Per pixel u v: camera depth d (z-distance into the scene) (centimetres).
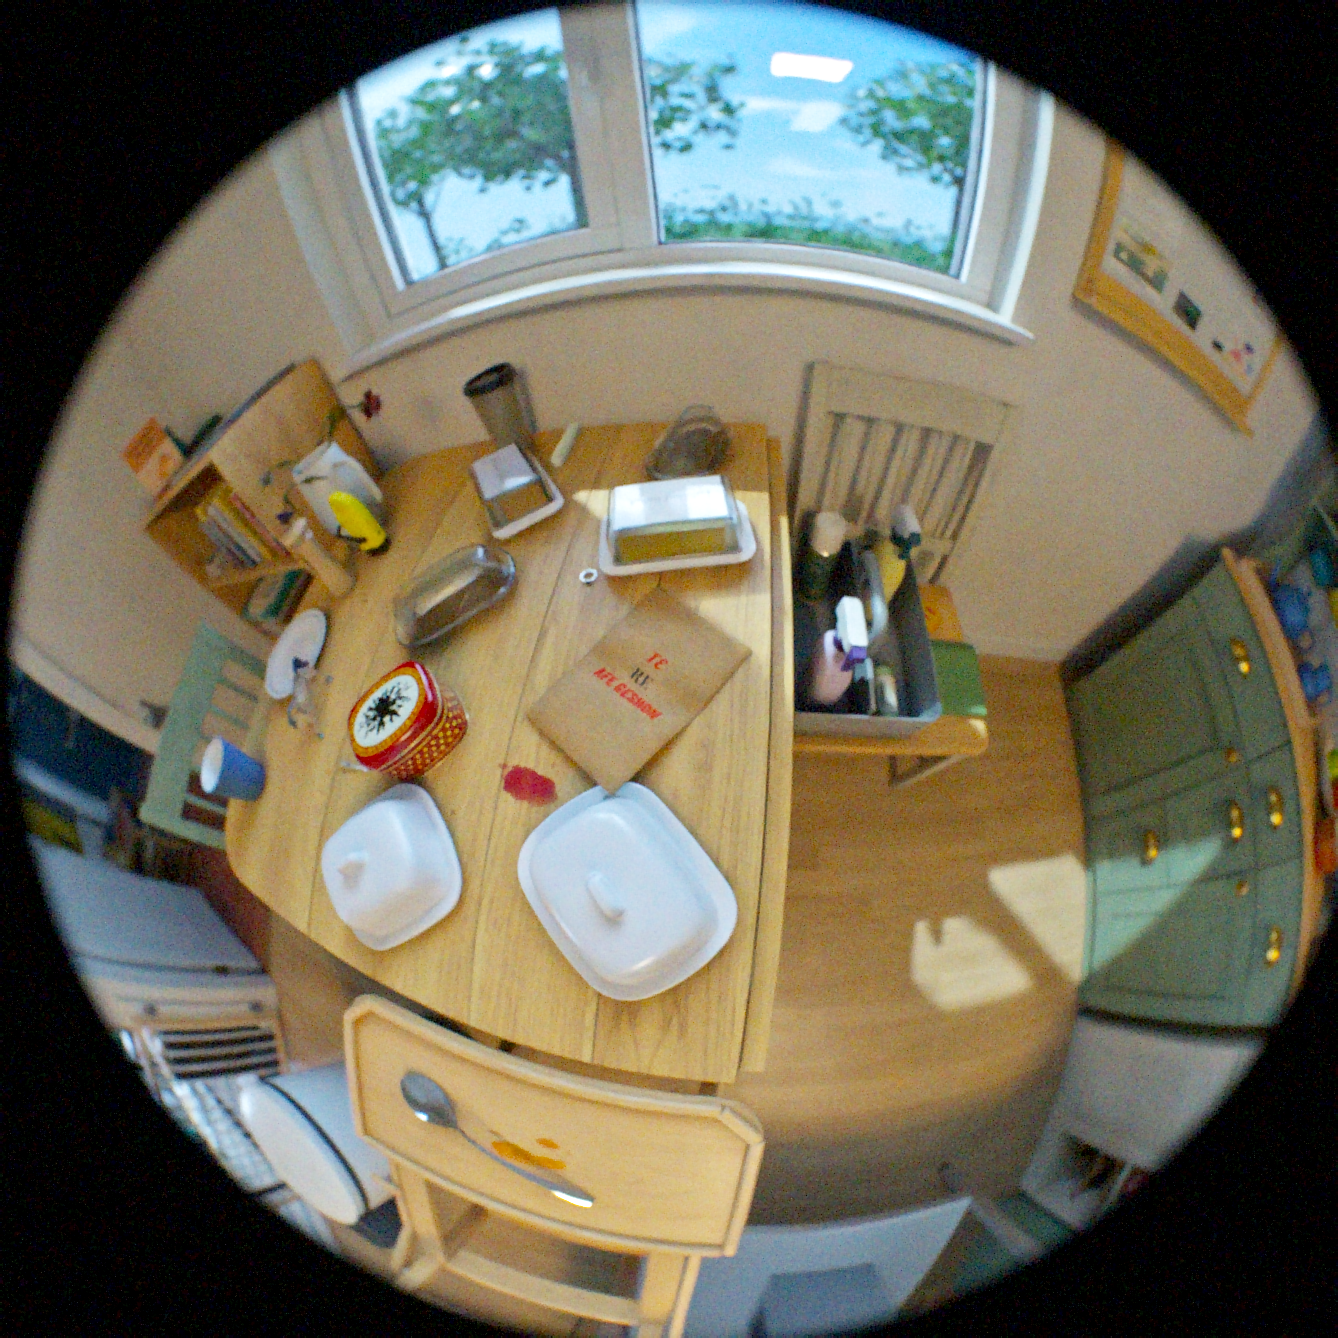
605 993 27.8
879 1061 70.4
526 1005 28.1
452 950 30.3
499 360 54.9
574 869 28.7
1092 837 85.7
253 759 37.3
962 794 102.8
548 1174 18.1
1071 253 19.2
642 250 42.6
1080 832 90.9
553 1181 17.6
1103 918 67.8
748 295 44.2
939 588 81.2
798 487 68.9
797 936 90.4
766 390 59.7
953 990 77.1
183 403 34.4
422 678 35.7
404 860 29.4
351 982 80.7
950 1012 74.0
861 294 37.7
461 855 34.7
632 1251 17.4
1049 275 24.9
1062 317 30.1
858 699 63.3
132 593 38.5
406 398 59.2
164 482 33.5
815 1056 73.8
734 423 63.4
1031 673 117.8
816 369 50.4
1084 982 65.1
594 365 57.2
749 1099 68.9
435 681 37.9
